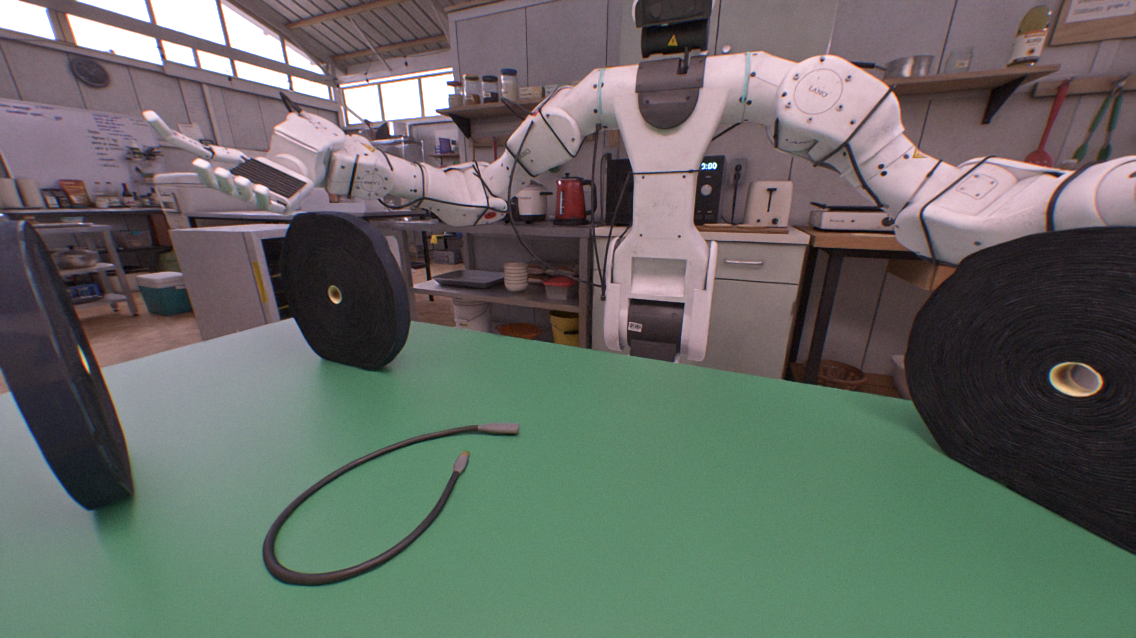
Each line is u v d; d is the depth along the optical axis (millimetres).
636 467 380
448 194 846
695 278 757
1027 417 336
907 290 1789
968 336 370
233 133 5318
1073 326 306
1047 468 326
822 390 534
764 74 597
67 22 3919
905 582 266
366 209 3222
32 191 3741
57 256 3048
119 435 386
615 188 1710
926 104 1588
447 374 580
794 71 571
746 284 1485
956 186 527
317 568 275
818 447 411
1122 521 291
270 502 335
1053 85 1424
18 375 245
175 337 2875
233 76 5166
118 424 408
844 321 1924
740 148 1885
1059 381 321
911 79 1431
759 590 260
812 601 253
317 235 551
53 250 3787
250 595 256
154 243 4459
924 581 267
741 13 1491
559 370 594
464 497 341
